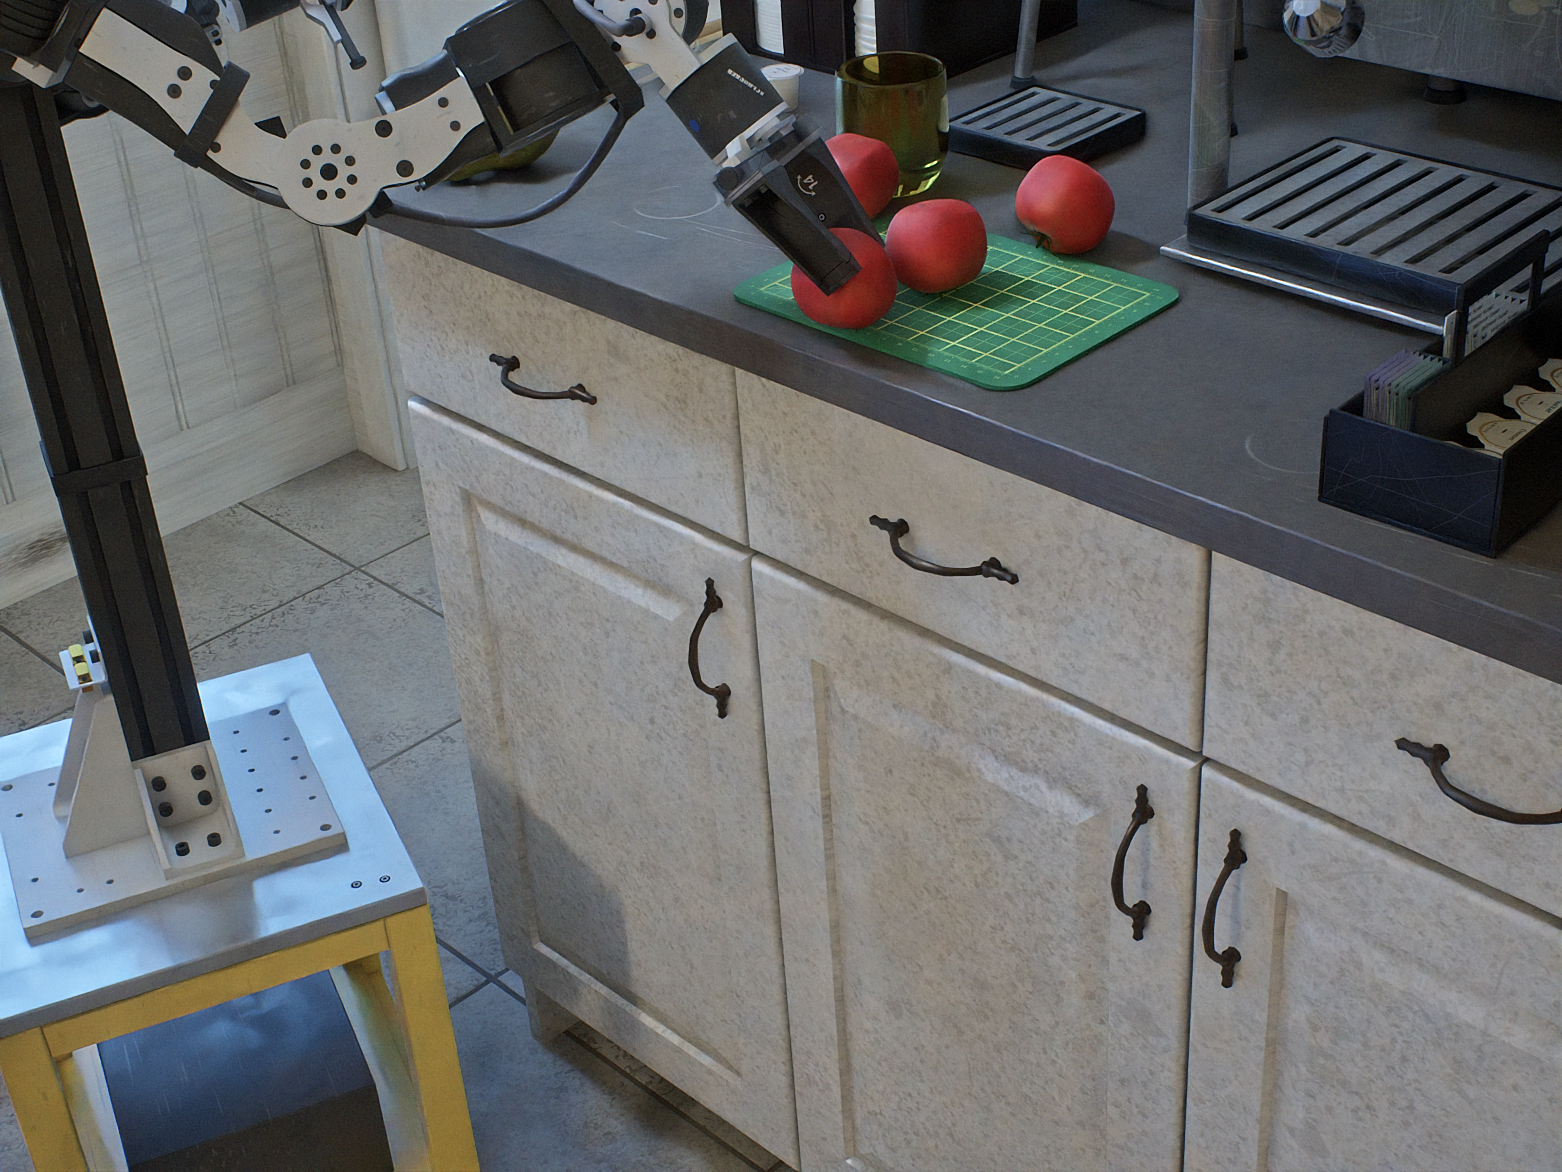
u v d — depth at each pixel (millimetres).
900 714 1468
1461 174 1411
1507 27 1447
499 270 1533
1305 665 1182
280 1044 1795
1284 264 1344
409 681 2712
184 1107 1739
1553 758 1088
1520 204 1361
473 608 1826
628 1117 2045
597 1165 1996
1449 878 1177
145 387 2978
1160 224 1464
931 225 1340
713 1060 1863
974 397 1262
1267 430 1205
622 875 1833
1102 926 1409
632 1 1269
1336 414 1102
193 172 2921
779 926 1693
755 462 1461
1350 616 1145
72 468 1518
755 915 1703
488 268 1542
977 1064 1568
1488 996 1194
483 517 1756
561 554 1694
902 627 1428
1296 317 1327
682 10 1269
